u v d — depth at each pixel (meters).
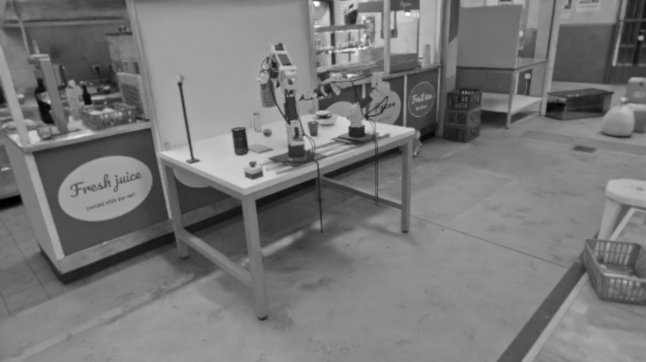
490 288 2.392
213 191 3.221
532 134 5.328
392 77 4.445
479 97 5.127
